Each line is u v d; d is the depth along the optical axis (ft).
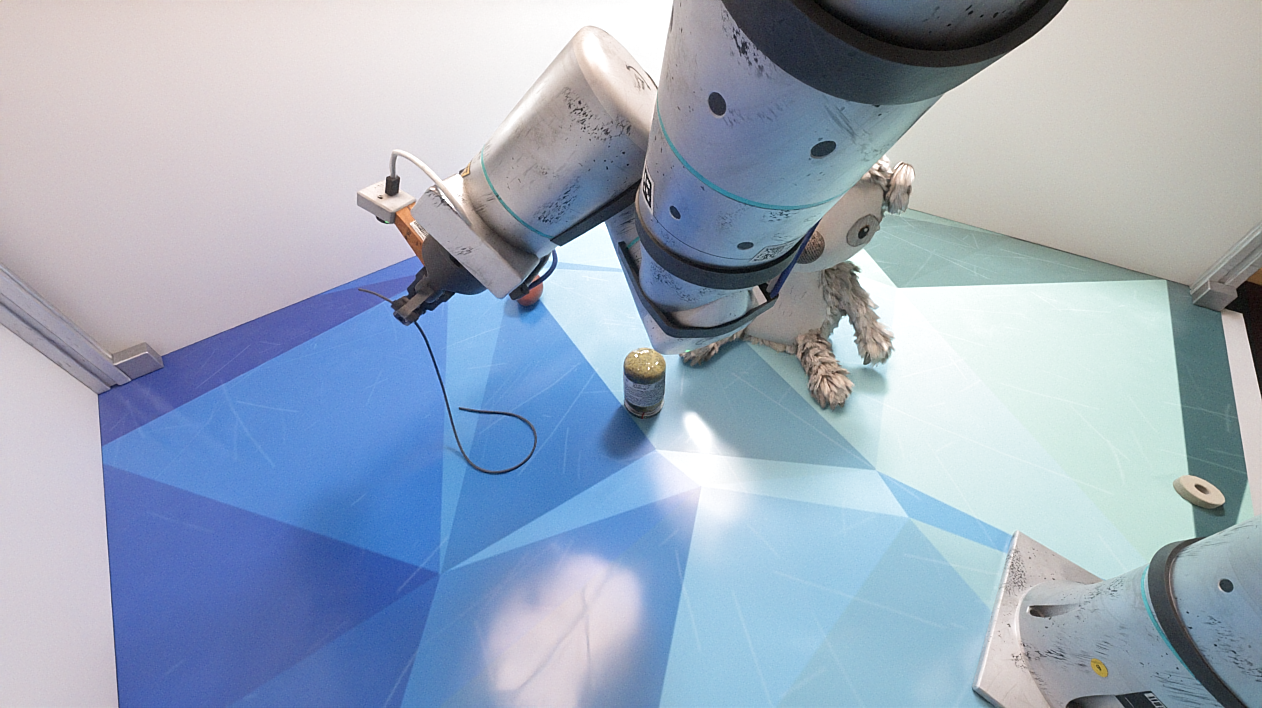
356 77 2.339
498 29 2.759
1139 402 1.968
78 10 1.625
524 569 1.450
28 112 1.649
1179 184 2.499
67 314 1.967
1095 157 2.681
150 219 2.020
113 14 1.686
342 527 1.567
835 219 1.665
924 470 1.717
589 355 2.251
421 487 1.686
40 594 1.188
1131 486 1.654
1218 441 1.803
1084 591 1.192
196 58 1.893
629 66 0.906
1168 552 0.997
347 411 1.982
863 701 1.180
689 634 1.303
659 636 1.300
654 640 1.293
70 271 1.913
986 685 1.178
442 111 2.743
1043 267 2.850
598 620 1.334
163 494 1.675
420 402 2.019
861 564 1.450
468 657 1.266
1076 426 1.871
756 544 1.504
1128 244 2.767
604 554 1.485
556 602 1.374
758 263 0.753
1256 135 2.239
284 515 1.605
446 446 1.830
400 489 1.680
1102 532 1.521
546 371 2.165
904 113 0.420
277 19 2.019
